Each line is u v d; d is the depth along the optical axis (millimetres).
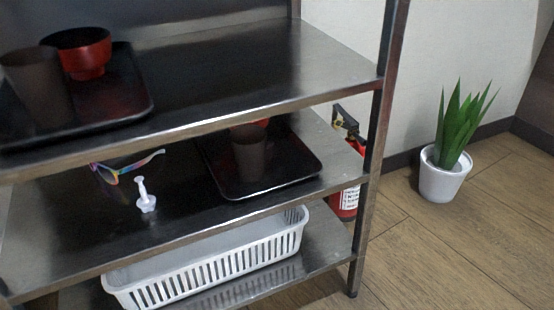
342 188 770
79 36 698
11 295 575
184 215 701
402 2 579
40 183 784
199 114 566
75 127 540
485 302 1037
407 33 1148
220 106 584
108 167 746
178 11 835
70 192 760
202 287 849
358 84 635
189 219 692
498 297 1048
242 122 578
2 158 489
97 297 857
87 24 774
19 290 582
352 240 971
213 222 685
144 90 602
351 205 1242
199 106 585
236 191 745
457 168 1297
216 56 744
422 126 1427
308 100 608
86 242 654
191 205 721
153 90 633
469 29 1251
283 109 597
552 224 1255
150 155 801
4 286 577
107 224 687
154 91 630
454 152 1233
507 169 1487
